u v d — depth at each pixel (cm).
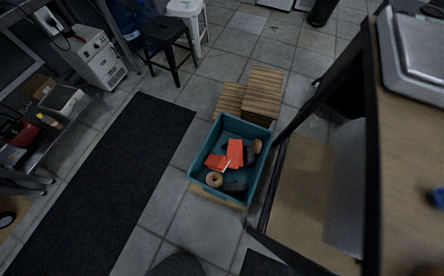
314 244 73.5
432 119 26.3
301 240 74.4
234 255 90.5
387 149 23.9
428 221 19.3
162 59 161.5
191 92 142.2
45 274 84.5
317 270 30.2
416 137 24.8
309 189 84.8
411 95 27.1
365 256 19.6
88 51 105.8
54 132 102.3
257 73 95.7
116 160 115.1
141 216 99.5
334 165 61.4
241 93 114.1
